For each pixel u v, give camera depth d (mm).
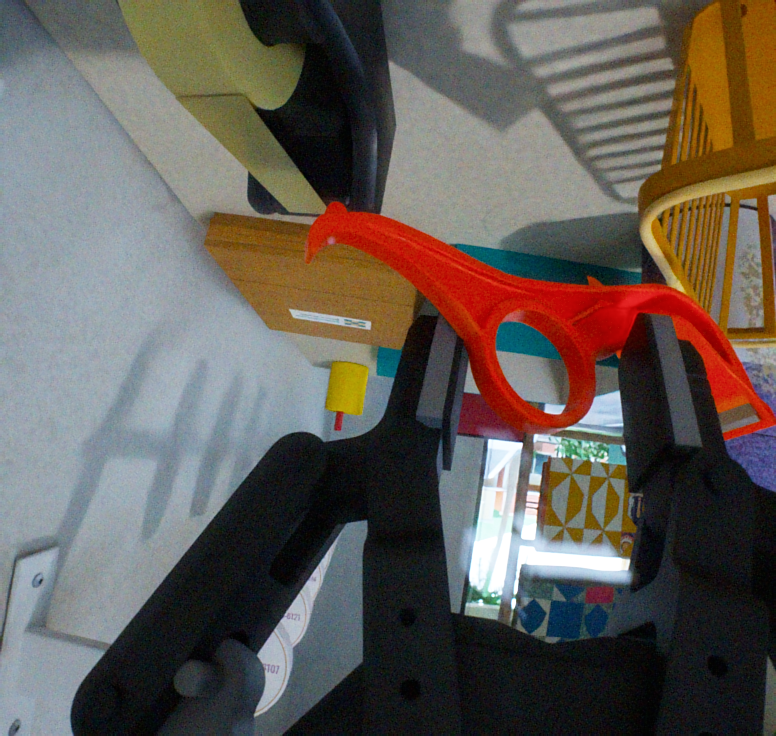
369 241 92
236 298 470
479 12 135
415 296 358
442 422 84
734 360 111
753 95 140
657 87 151
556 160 205
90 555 256
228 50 87
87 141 202
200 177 266
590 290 107
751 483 66
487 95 172
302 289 380
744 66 94
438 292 93
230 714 60
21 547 196
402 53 157
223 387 472
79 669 193
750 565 58
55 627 226
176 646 60
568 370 104
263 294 411
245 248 309
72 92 185
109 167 223
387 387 1788
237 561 68
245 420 573
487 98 174
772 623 68
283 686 276
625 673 53
